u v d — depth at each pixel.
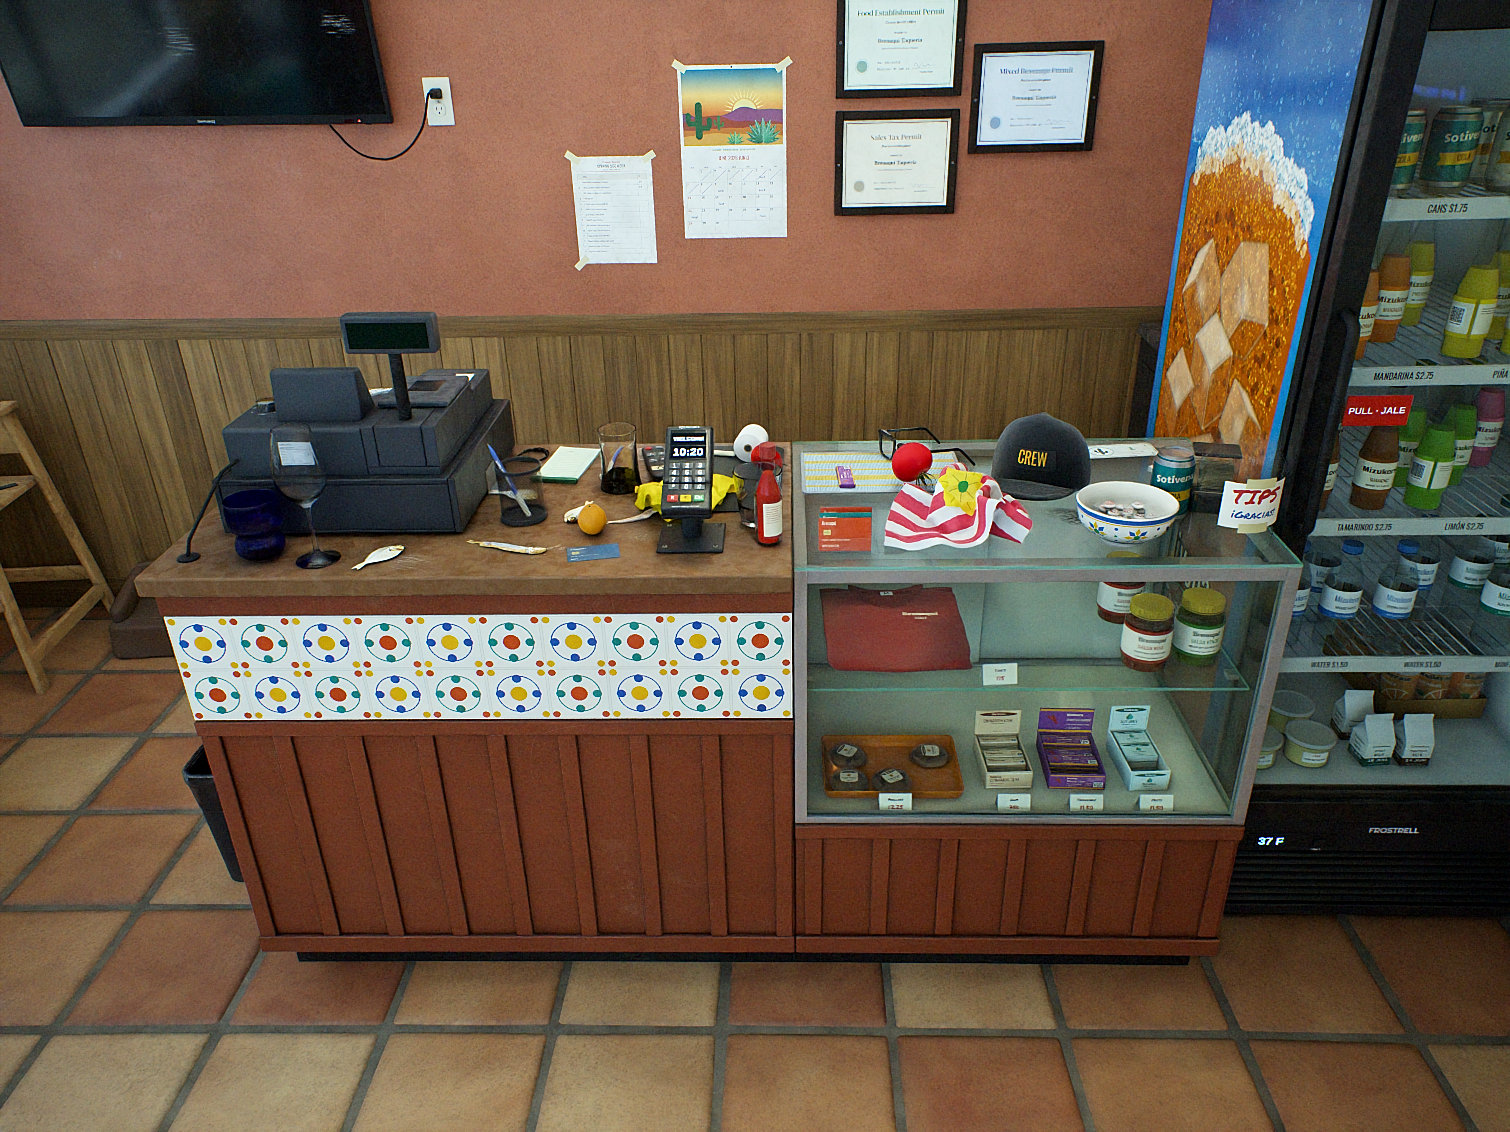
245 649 1.872
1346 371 1.699
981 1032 2.097
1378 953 2.249
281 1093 2.009
